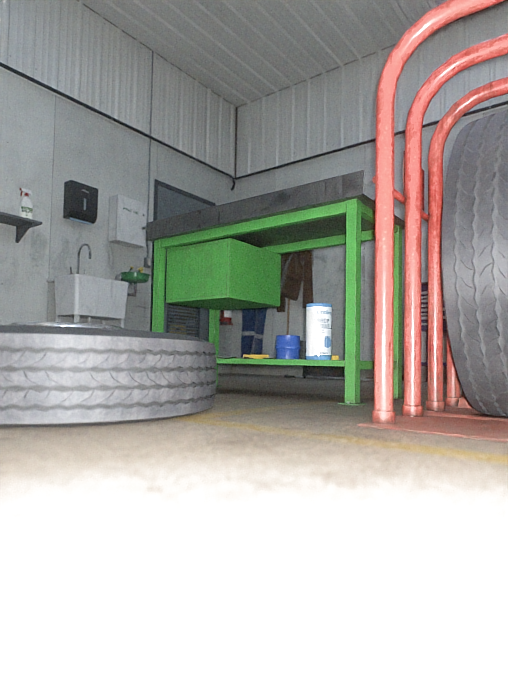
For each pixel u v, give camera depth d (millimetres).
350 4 4592
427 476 778
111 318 4393
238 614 347
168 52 5360
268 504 611
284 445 1037
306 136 5787
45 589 378
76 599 364
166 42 5190
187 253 2766
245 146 6395
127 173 5032
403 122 5070
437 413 1647
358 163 5347
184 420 1421
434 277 1817
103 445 998
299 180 5818
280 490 678
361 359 5211
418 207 1626
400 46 1416
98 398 1237
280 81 5882
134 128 5037
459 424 1408
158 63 5419
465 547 481
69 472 761
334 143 5565
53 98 4382
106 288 4249
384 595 379
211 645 308
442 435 1221
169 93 5520
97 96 4761
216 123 6187
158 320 2821
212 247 2647
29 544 468
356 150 5369
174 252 2833
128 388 1290
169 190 5494
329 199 2118
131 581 395
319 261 5592
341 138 5496
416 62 5015
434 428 1312
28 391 1179
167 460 863
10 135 4067
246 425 1338
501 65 4510
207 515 564
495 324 1294
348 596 376
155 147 5342
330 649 307
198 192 5880
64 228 4451
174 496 639
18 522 529
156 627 328
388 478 760
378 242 1430
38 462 828
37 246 4242
